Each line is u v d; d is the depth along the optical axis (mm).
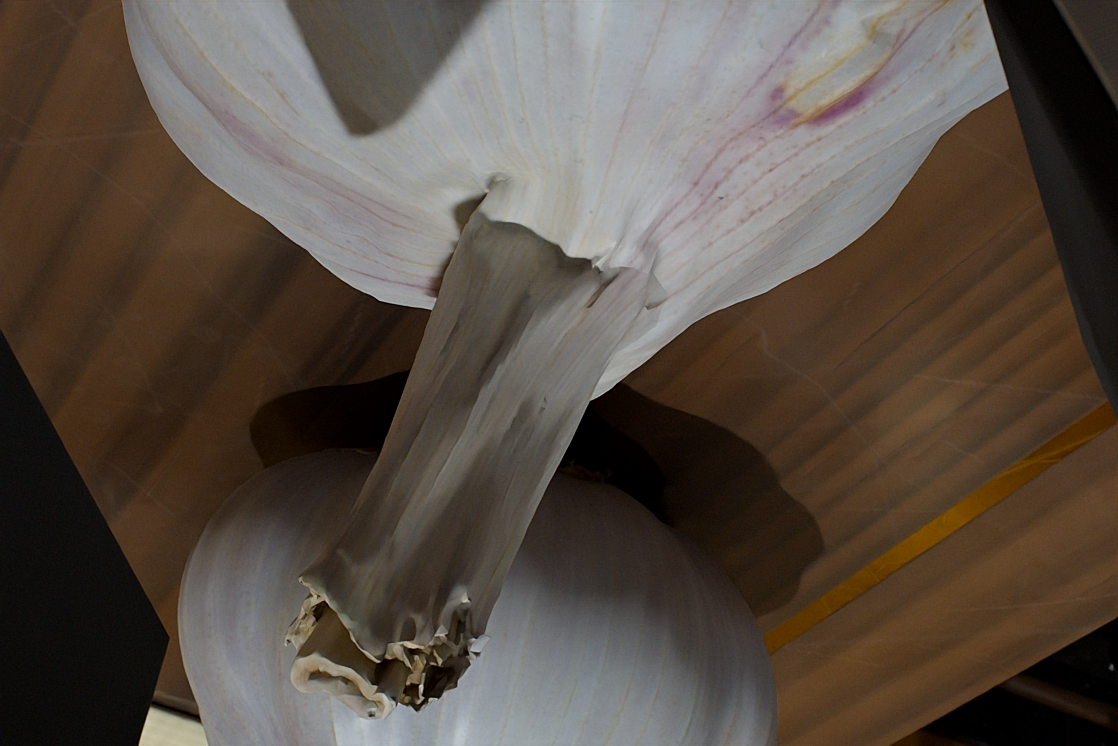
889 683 263
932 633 252
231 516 215
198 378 225
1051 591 240
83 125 193
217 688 209
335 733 200
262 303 212
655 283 122
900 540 235
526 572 199
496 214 121
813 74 115
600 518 209
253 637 207
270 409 229
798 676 265
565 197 119
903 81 119
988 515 229
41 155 197
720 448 224
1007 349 204
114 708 90
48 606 87
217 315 215
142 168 197
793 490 229
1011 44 76
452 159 119
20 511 87
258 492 215
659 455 227
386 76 116
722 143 118
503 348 116
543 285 120
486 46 113
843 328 204
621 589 204
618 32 111
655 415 220
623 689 200
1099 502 224
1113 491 222
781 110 117
